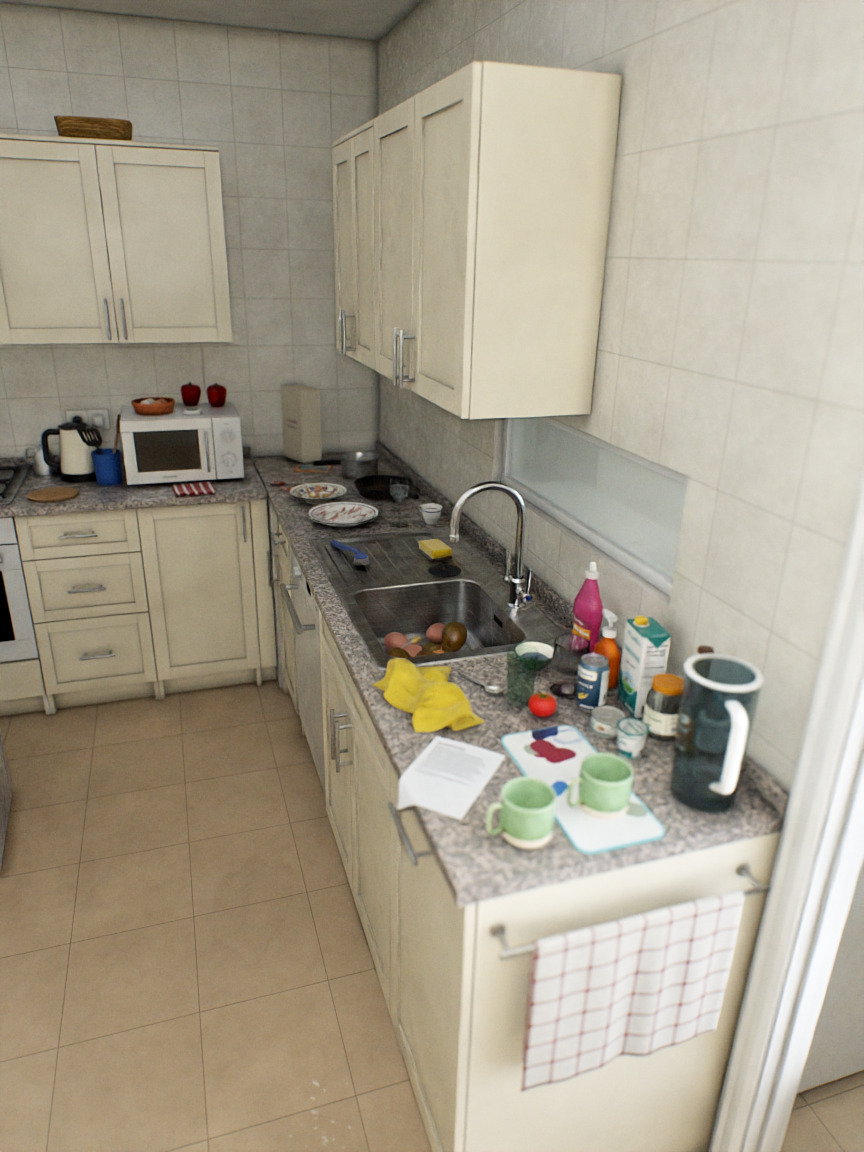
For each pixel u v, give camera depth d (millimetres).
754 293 1356
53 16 2929
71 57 2989
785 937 1423
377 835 1890
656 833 1345
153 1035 1969
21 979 2111
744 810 1412
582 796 1380
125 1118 1781
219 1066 1899
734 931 1381
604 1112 1562
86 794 2828
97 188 2884
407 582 2348
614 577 1892
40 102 3009
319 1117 1792
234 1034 1977
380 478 3305
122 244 2972
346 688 2050
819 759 1299
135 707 3368
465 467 2785
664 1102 1615
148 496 3107
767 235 1315
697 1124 1686
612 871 1314
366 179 2426
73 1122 1770
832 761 1278
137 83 3081
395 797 1633
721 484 1488
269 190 3357
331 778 2495
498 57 2212
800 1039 1516
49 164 2820
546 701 1657
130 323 3077
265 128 3270
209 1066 1898
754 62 1304
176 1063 1903
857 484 1191
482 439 2607
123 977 2124
